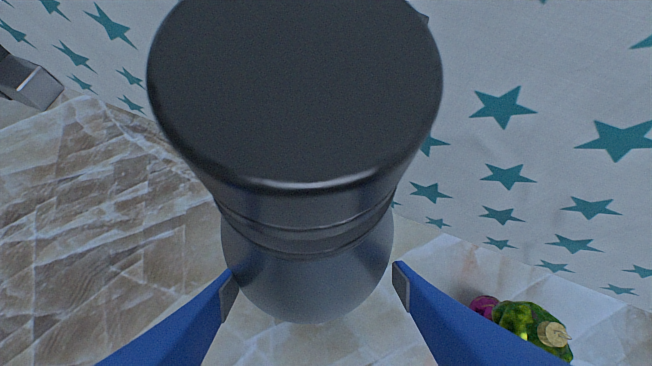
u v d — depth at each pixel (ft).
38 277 0.963
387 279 1.026
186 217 1.057
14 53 1.102
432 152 0.709
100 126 1.156
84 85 1.123
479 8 0.402
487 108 0.540
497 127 0.570
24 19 0.863
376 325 0.975
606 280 0.954
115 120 1.168
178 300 0.965
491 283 1.042
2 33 0.994
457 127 0.609
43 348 0.898
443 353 0.269
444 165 0.737
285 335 0.949
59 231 1.015
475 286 1.036
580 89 0.448
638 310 1.041
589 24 0.373
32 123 1.143
